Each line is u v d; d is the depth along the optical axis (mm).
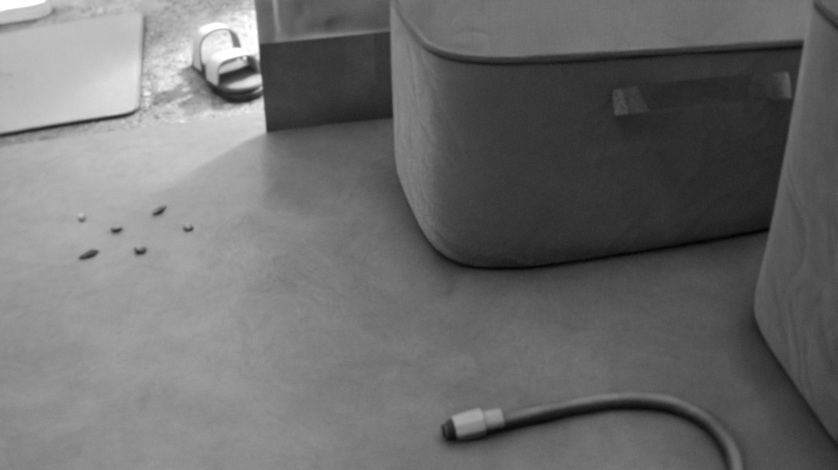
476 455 763
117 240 1036
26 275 984
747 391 811
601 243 964
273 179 1138
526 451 765
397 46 971
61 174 1166
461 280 962
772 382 819
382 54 1212
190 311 928
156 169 1167
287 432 789
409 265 986
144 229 1054
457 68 846
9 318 921
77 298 948
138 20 1617
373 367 856
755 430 770
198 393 830
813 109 718
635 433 776
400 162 1052
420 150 942
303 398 824
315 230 1044
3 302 944
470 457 762
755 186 969
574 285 951
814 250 743
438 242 969
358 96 1241
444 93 867
